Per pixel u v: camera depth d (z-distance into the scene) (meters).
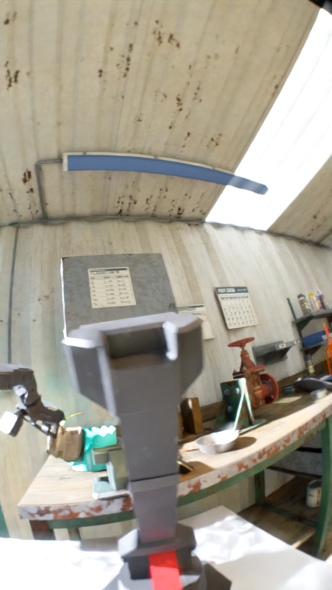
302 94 0.452
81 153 0.970
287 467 0.768
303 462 0.672
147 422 0.131
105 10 0.229
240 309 1.379
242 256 1.584
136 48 0.431
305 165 0.967
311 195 1.245
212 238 1.598
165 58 0.485
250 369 0.794
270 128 0.781
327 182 1.053
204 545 0.262
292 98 0.517
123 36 0.377
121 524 0.836
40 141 0.867
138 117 0.815
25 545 0.307
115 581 0.195
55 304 1.262
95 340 0.123
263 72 0.425
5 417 0.426
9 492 0.828
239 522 0.299
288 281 1.602
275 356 1.281
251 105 0.663
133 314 1.015
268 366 1.296
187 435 0.802
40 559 0.261
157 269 1.125
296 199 1.322
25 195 1.194
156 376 0.125
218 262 1.521
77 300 1.005
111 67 0.538
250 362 0.826
